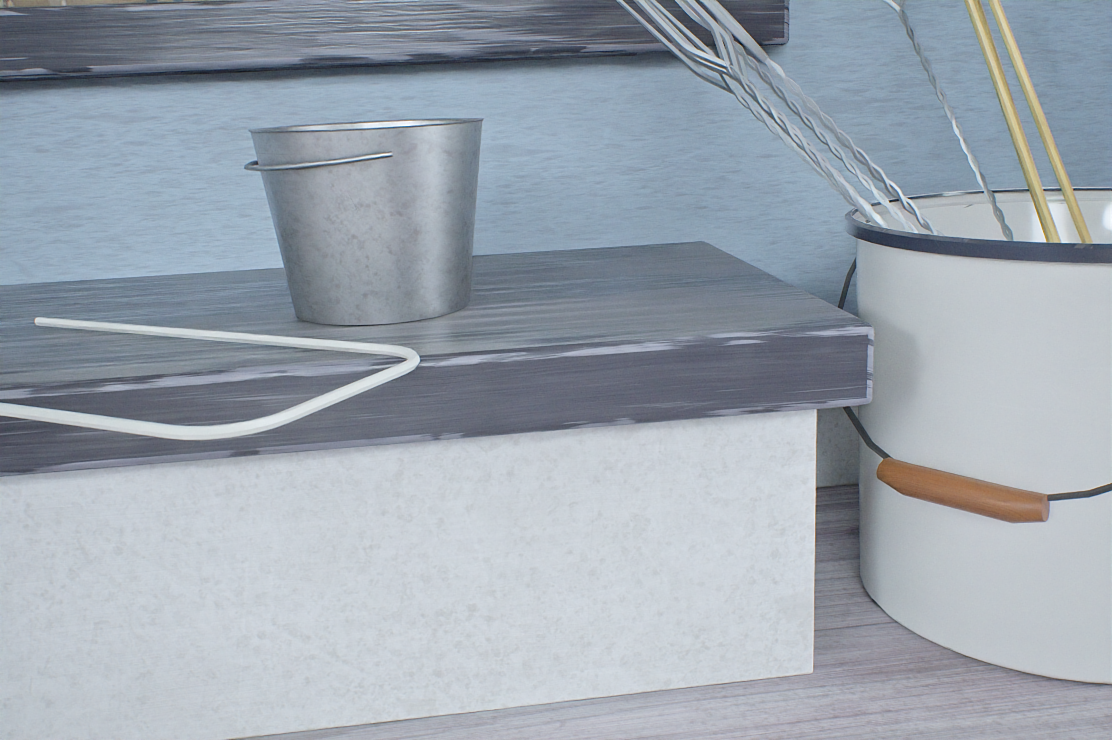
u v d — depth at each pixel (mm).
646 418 543
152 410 509
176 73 771
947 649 640
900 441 637
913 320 610
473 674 591
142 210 788
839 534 804
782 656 614
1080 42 854
